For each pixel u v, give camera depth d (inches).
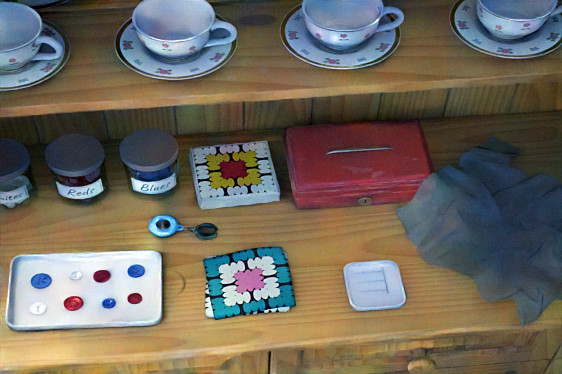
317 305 59.56
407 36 53.36
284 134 64.37
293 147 63.11
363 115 67.21
